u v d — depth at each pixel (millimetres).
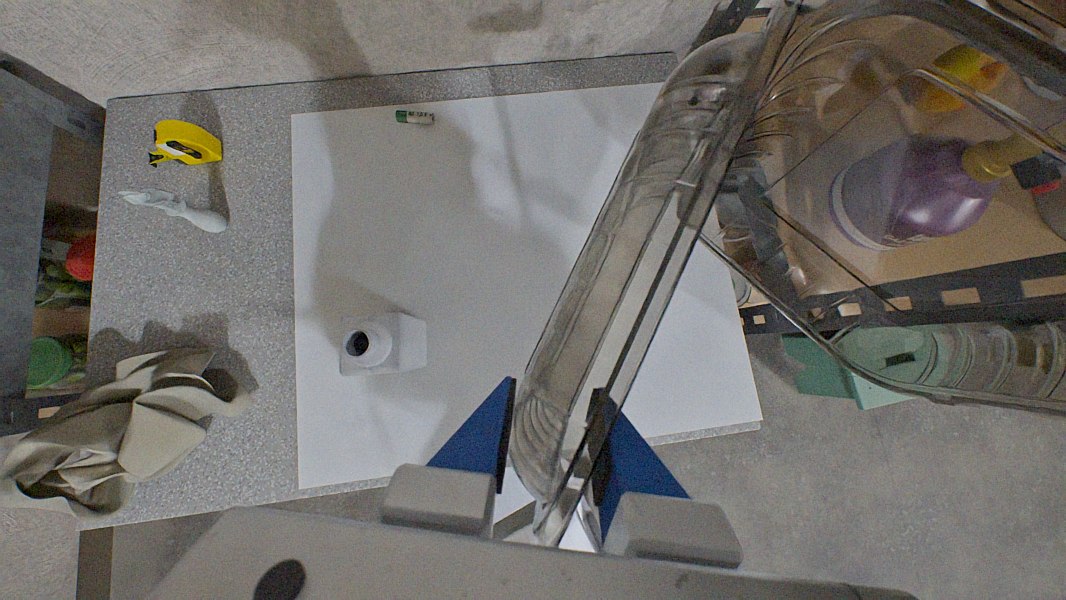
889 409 1271
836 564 1175
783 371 1278
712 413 399
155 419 327
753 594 52
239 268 407
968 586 1180
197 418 367
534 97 457
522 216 429
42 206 377
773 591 53
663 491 78
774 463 1222
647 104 462
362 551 52
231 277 404
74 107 446
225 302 399
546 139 448
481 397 391
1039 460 1262
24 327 352
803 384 1237
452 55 446
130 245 406
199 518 1121
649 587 52
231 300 400
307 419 380
